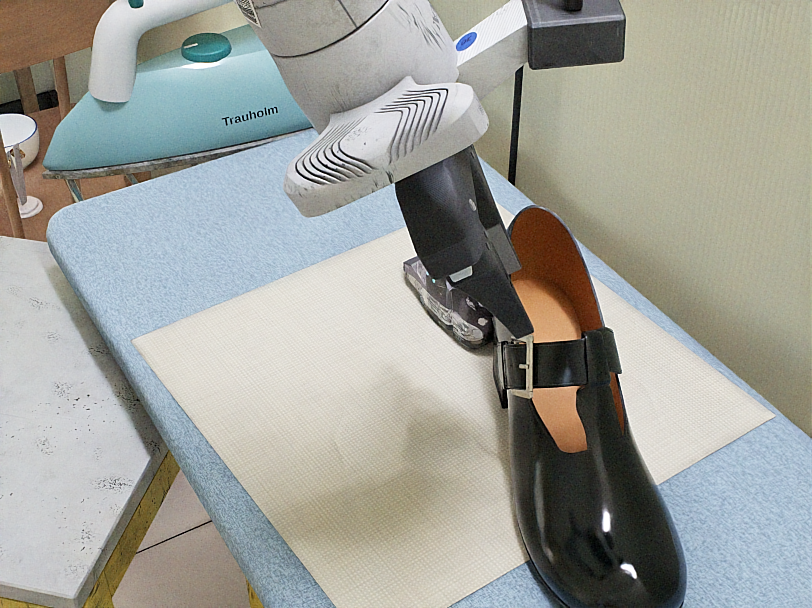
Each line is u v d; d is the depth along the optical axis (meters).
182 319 0.843
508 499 0.712
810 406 0.800
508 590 0.663
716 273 0.839
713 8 0.752
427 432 0.755
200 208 0.946
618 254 0.938
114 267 0.890
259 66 1.015
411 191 0.558
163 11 0.966
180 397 0.783
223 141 1.028
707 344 0.876
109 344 0.843
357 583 0.667
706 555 0.678
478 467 0.732
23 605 0.750
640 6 0.814
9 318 0.928
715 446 0.741
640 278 0.923
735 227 0.805
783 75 0.719
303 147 1.011
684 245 0.861
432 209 0.551
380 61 0.519
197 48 1.011
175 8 0.969
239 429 0.760
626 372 0.793
